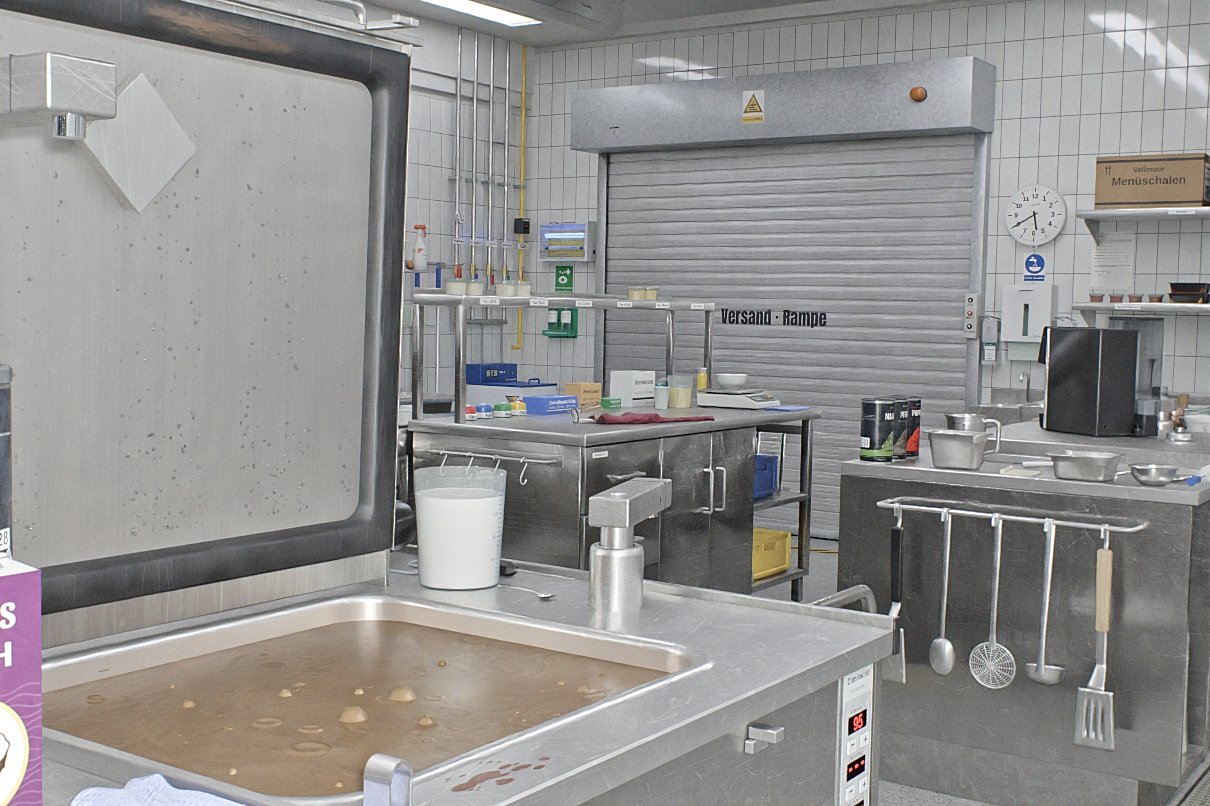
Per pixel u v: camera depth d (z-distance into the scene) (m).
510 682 1.716
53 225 1.604
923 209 7.754
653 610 1.984
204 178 1.773
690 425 5.257
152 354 1.732
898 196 7.833
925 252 7.758
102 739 1.463
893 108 7.501
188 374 1.780
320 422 1.977
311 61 1.873
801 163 8.161
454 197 8.776
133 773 1.219
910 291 7.817
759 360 8.373
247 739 1.473
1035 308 7.360
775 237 8.277
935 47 7.727
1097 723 3.522
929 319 7.762
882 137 7.805
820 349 8.144
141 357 1.719
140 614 1.739
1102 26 7.220
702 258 8.565
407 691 1.634
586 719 1.453
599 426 5.032
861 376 8.007
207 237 1.785
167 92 1.716
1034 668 3.602
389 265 2.028
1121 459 3.901
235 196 1.816
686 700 1.531
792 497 6.057
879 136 7.763
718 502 5.480
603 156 8.913
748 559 5.709
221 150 1.791
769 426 6.312
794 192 8.197
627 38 8.861
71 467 1.651
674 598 2.069
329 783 1.343
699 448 5.337
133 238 1.694
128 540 1.727
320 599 1.997
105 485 1.692
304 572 1.963
